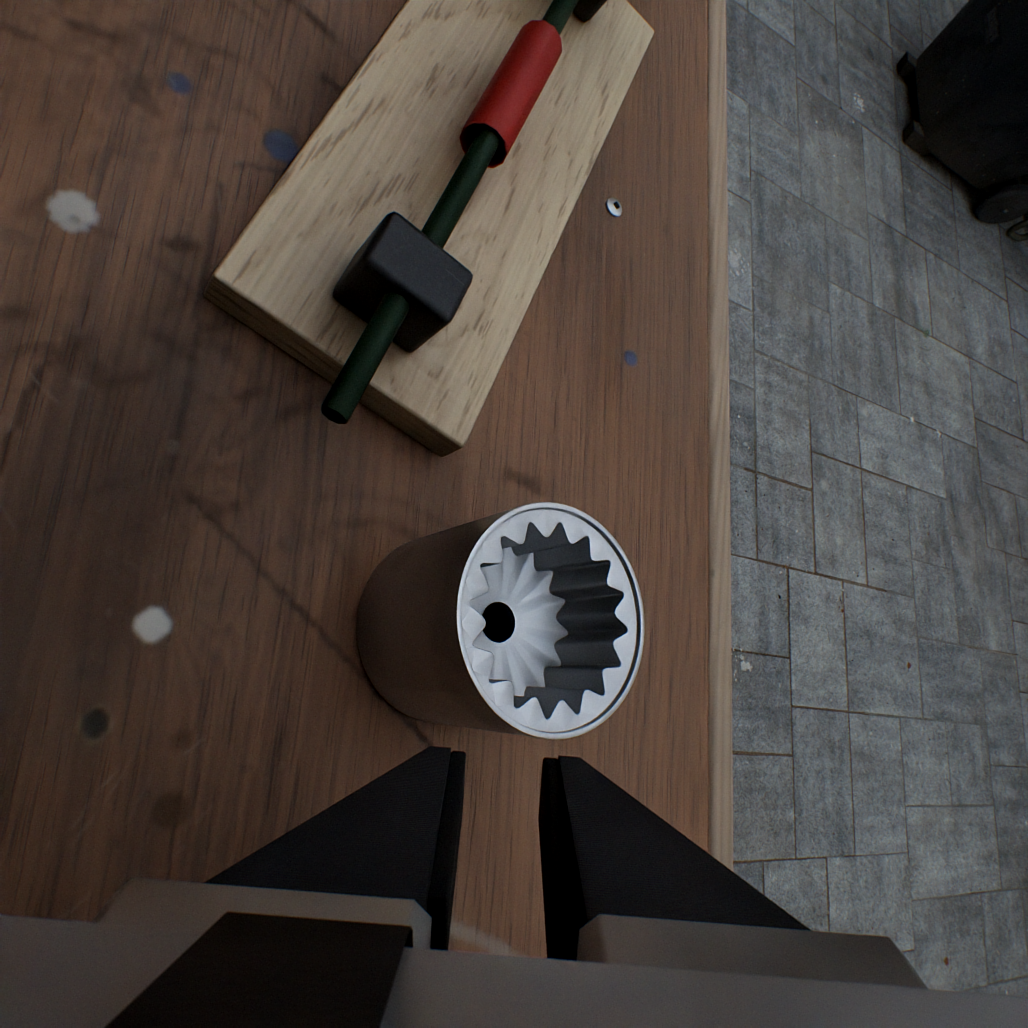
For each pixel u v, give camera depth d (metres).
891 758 1.738
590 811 0.081
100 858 0.142
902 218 2.248
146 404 0.161
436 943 0.070
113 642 0.149
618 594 0.159
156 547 0.157
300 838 0.072
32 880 0.136
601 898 0.065
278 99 0.191
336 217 0.180
